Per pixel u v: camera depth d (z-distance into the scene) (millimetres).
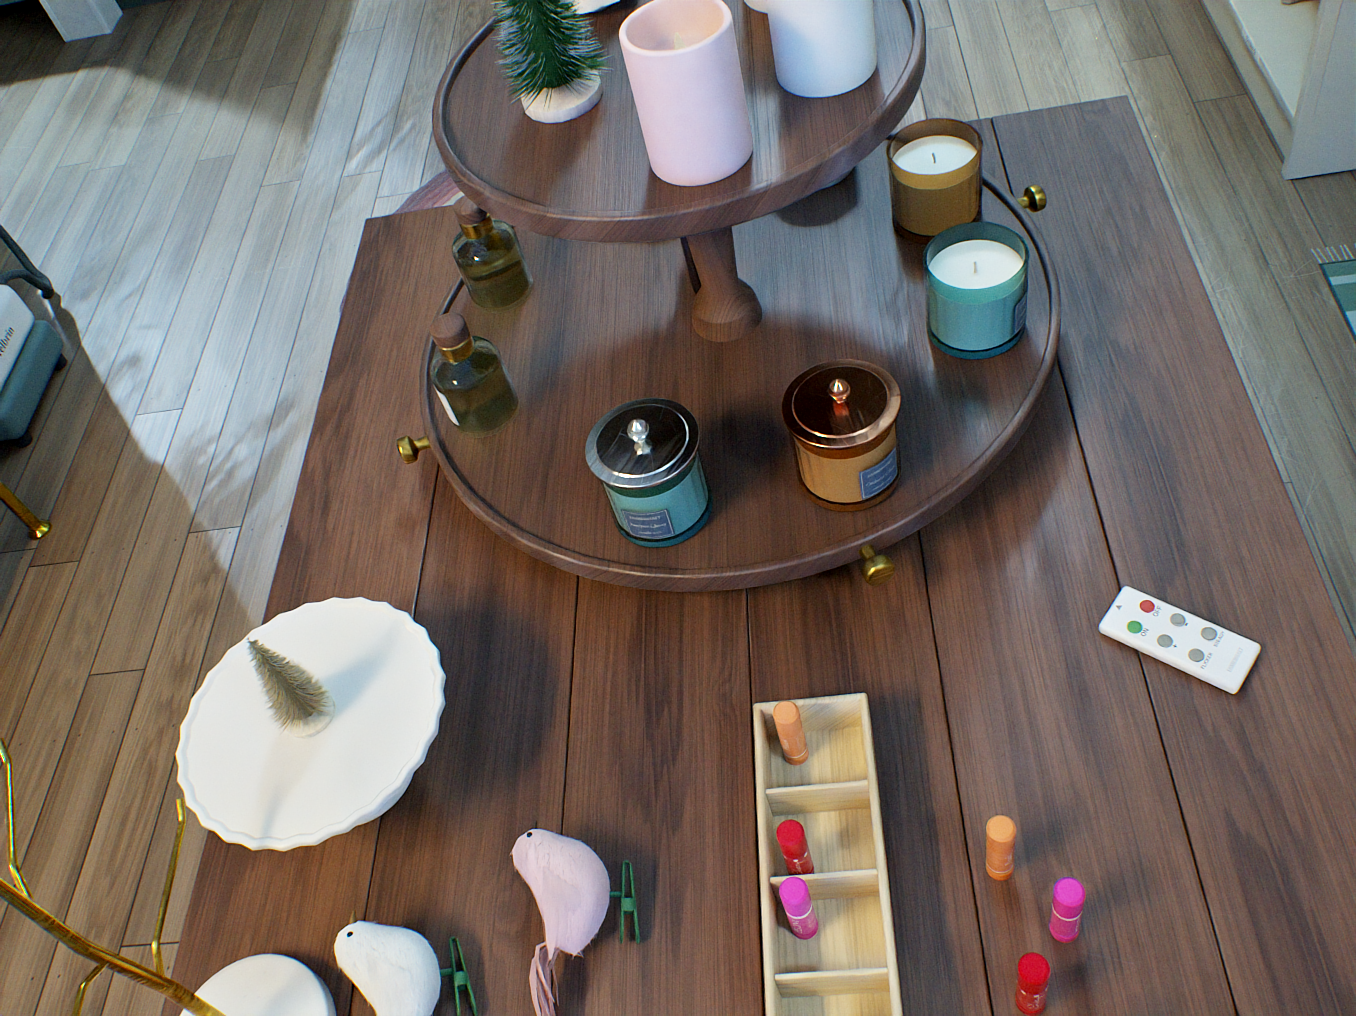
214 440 2456
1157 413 1062
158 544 2302
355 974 835
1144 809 849
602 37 991
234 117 3243
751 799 909
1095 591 964
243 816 872
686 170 835
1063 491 1030
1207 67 2597
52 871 1899
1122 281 1169
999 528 1019
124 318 2773
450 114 962
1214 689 894
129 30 3686
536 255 1265
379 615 963
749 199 820
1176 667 907
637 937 850
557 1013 838
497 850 923
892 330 1099
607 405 1109
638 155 880
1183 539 978
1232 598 937
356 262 1421
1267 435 1977
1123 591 947
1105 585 966
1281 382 2039
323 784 876
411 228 1442
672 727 960
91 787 1984
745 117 832
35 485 2473
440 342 1044
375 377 1288
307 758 893
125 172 3173
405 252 1415
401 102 3130
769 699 959
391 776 870
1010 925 818
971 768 892
